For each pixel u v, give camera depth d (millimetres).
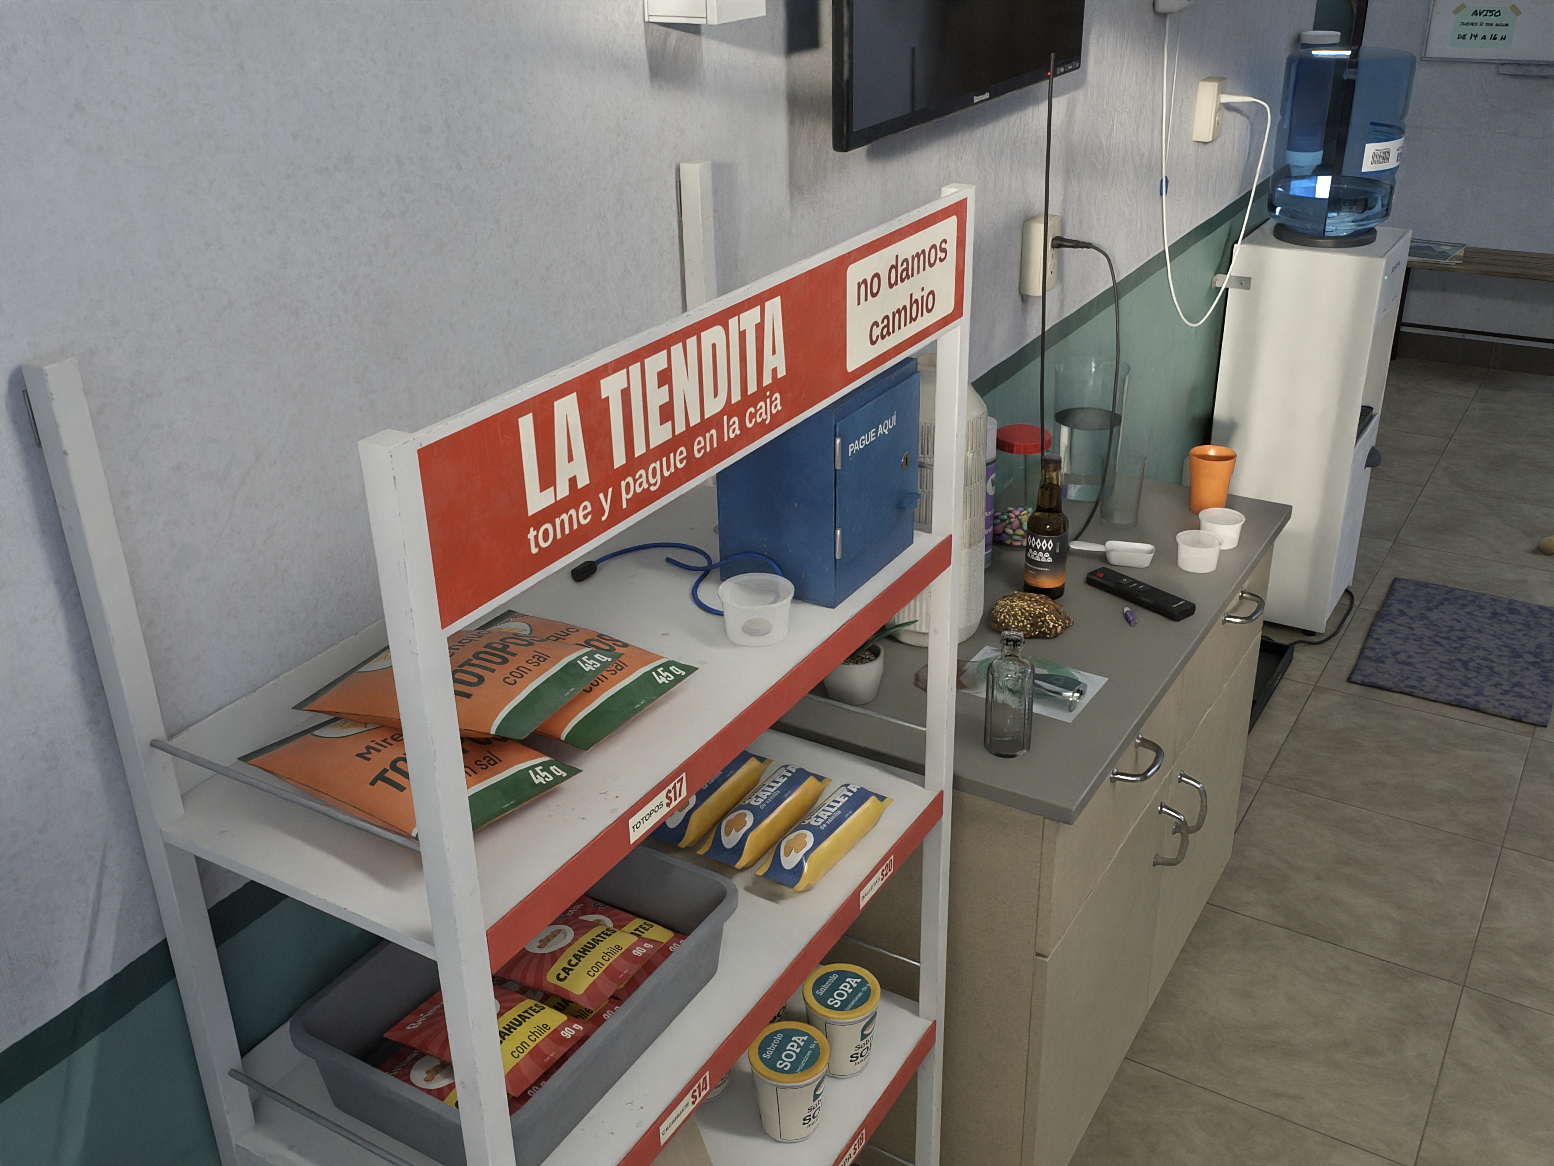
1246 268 3448
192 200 1063
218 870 1217
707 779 1205
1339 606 3880
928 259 1354
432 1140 1214
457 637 1190
